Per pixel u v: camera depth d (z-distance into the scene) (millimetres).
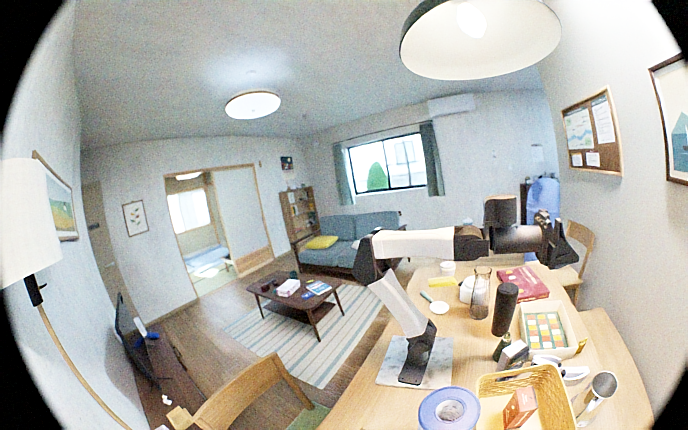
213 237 5065
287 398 979
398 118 3596
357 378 511
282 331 1739
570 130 930
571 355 285
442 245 398
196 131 2341
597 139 621
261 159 3718
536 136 2498
